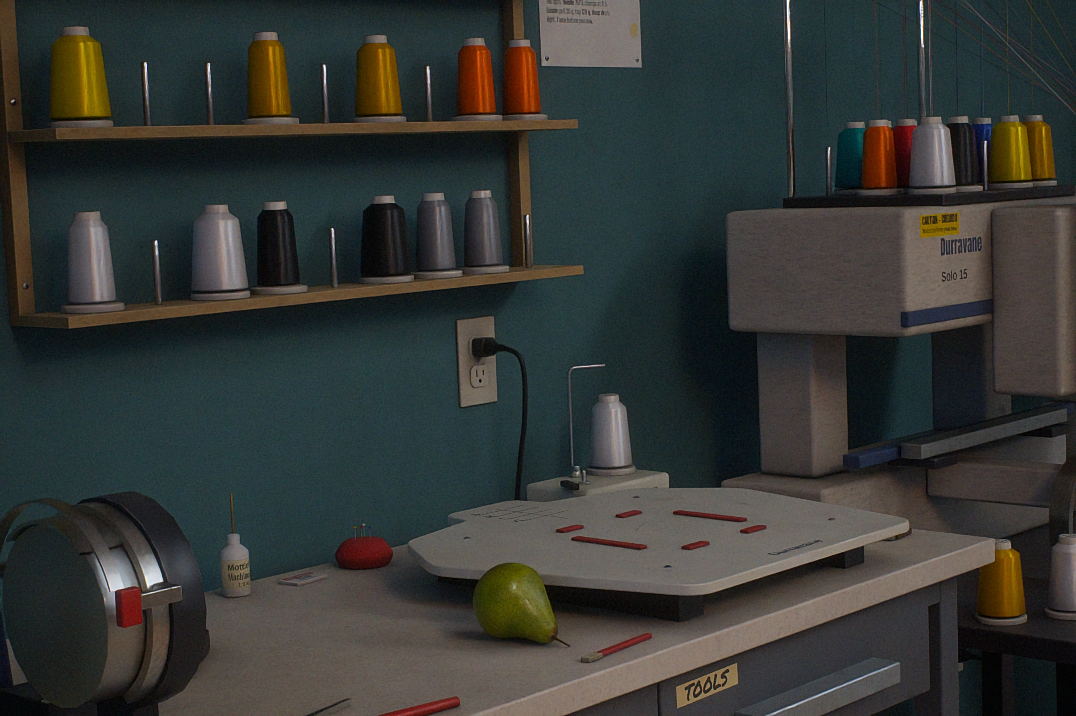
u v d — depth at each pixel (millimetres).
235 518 2269
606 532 2176
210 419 2237
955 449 2761
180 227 2194
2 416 2033
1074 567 2499
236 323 2259
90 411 2114
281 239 2194
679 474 2891
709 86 2908
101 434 2126
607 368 2759
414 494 2485
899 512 2791
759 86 3002
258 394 2288
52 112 1994
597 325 2739
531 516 2293
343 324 2383
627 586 1925
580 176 2699
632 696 1839
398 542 2467
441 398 2514
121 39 2125
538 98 2499
